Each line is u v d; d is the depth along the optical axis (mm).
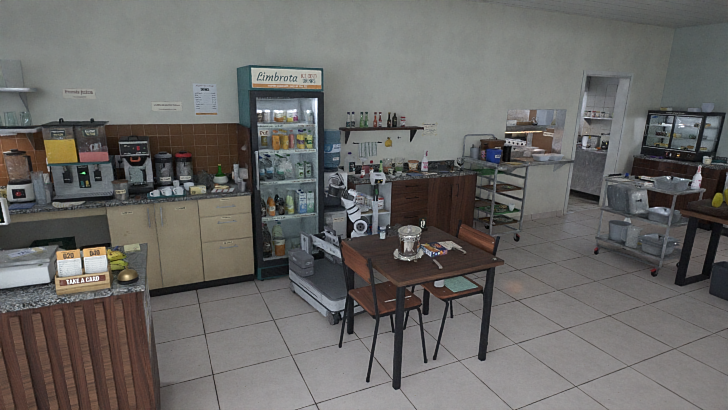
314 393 2603
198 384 2661
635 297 3940
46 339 1834
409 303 2788
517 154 6230
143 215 3504
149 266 3620
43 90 3516
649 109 6884
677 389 2707
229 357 2935
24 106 3488
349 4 4417
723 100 6189
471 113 5408
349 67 4580
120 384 2013
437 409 2492
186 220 3658
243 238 3910
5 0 3284
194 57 3928
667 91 6857
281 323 3376
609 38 6121
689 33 6502
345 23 4447
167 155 3855
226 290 3910
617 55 6274
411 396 2595
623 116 6647
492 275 2789
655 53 6619
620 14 5655
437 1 4833
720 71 6190
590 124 8139
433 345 3124
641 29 6357
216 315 3475
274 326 3332
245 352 2995
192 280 3804
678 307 3769
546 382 2747
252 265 4010
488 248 3004
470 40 5142
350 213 3220
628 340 3241
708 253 4345
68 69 3553
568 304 3781
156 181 4015
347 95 4647
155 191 3517
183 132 4034
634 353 3078
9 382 1810
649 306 3776
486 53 5285
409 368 2858
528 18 5429
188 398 2539
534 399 2591
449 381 2737
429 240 3101
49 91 3534
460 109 5322
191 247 3731
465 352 3048
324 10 4324
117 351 1971
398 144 5065
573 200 7560
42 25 3413
